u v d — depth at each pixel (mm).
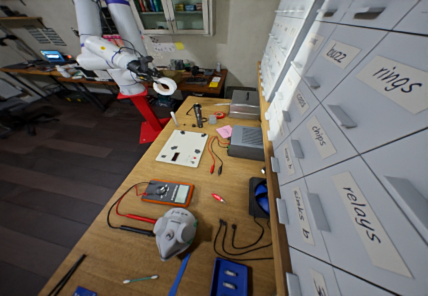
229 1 1143
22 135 1697
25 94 2280
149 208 411
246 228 369
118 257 329
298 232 122
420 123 56
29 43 1932
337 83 108
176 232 323
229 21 1261
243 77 1734
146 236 359
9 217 1005
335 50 117
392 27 75
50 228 949
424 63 59
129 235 361
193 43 1494
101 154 1446
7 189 1169
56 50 1860
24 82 2246
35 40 1868
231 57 1544
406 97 62
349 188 82
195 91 1338
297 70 189
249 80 1754
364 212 71
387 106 70
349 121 87
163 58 1723
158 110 2085
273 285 291
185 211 377
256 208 352
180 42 1510
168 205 416
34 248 869
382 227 62
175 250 315
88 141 1597
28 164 1362
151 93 2347
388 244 59
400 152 61
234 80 1798
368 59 85
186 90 1295
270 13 1158
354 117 87
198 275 304
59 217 1000
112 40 1646
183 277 302
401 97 64
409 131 59
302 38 219
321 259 93
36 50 2019
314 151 121
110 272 310
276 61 317
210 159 544
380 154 69
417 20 64
